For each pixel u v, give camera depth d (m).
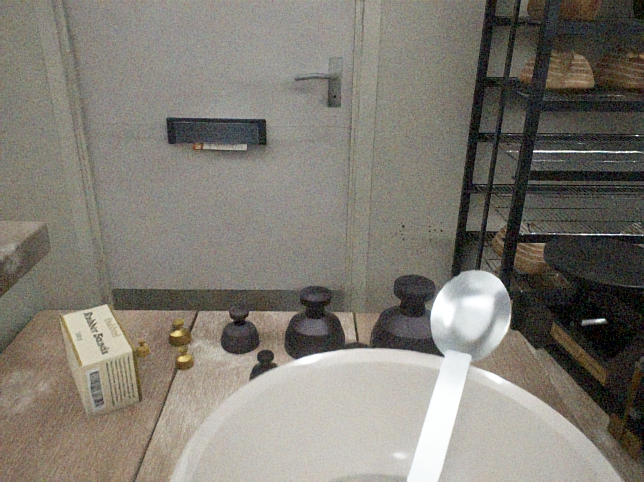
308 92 1.713
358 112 1.701
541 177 1.321
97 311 0.578
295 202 1.858
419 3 1.589
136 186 1.831
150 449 0.484
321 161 1.801
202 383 0.567
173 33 1.642
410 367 0.411
